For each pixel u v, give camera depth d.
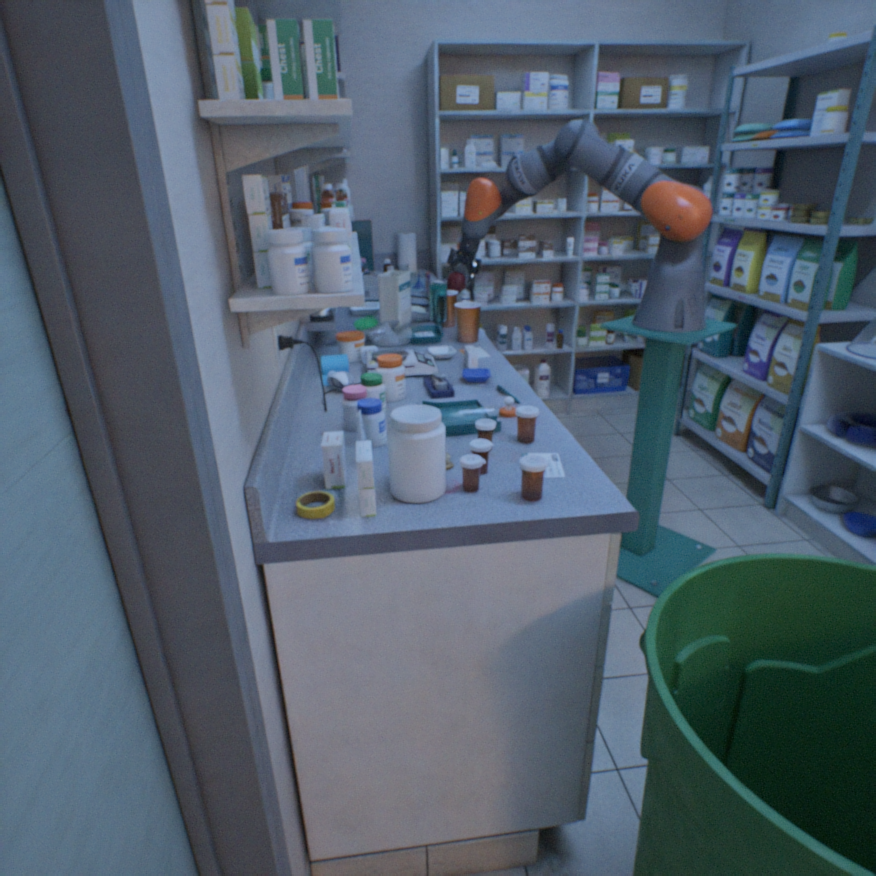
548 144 2.066
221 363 0.825
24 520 0.497
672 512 2.739
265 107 0.747
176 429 0.612
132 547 0.645
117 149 0.509
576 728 1.207
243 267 1.036
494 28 3.237
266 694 0.978
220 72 0.755
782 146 2.501
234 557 0.822
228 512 0.806
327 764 1.158
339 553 0.969
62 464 0.565
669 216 1.862
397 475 1.037
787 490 2.636
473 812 1.269
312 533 0.967
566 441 1.278
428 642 1.070
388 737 1.151
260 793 0.834
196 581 0.686
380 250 3.615
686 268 1.957
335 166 3.254
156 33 0.635
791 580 1.100
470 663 1.103
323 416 1.438
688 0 3.301
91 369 0.576
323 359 1.708
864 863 1.190
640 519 2.360
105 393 0.589
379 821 1.243
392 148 3.405
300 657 1.047
